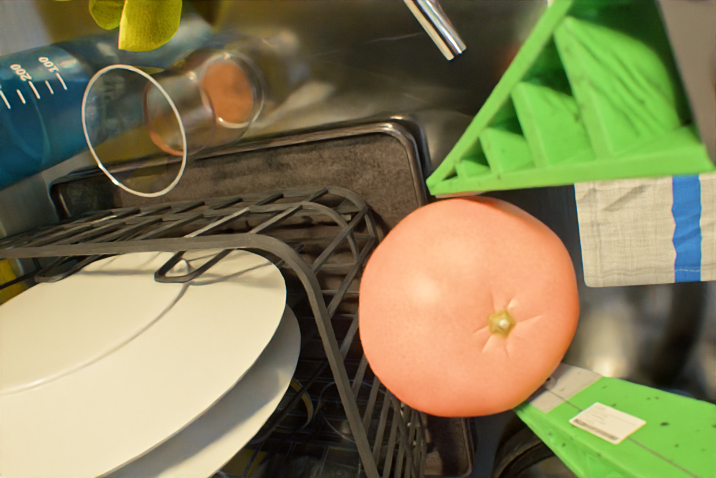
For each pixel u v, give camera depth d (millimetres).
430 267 111
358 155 288
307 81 283
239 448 196
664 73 71
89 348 199
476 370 110
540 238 115
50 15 326
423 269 111
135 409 180
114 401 182
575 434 108
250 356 207
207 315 225
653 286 263
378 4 252
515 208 122
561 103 84
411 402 119
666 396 107
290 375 233
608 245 262
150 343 205
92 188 375
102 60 326
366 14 256
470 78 253
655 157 60
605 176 70
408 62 260
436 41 247
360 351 349
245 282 257
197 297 235
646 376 287
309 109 290
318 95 285
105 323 217
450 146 271
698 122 52
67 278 281
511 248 111
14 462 163
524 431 324
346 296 333
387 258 118
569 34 67
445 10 243
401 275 113
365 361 236
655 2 71
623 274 265
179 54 304
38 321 235
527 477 299
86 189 378
